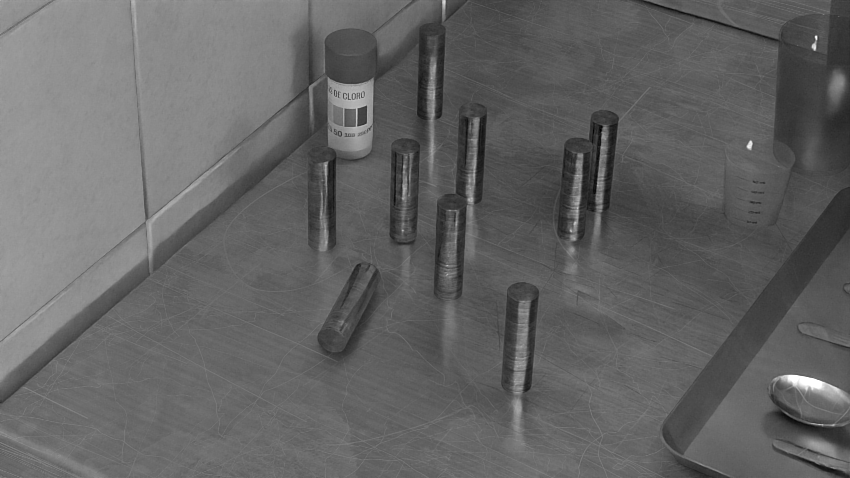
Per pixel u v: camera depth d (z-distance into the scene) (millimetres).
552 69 1511
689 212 1362
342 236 1327
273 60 1387
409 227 1316
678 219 1355
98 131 1219
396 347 1233
